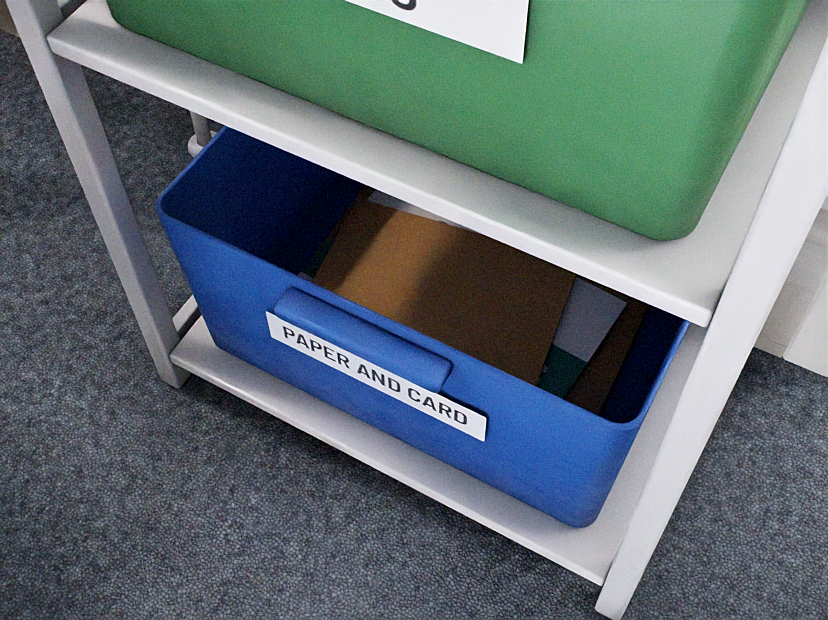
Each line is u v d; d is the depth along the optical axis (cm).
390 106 47.2
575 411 57.3
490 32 39.5
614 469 61.7
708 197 43.0
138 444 82.3
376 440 75.4
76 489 80.1
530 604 73.9
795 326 82.1
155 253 94.0
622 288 44.6
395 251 83.1
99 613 74.2
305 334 67.8
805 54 52.2
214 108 50.9
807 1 49.4
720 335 43.2
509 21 38.6
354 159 48.5
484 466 70.3
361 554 76.4
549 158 44.1
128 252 69.7
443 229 84.4
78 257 93.9
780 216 36.6
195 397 84.8
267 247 82.8
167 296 91.0
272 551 76.7
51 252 94.3
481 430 64.8
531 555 76.1
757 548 76.1
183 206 69.9
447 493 72.8
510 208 46.5
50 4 53.8
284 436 82.5
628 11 35.8
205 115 51.8
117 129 103.6
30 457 81.8
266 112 50.5
